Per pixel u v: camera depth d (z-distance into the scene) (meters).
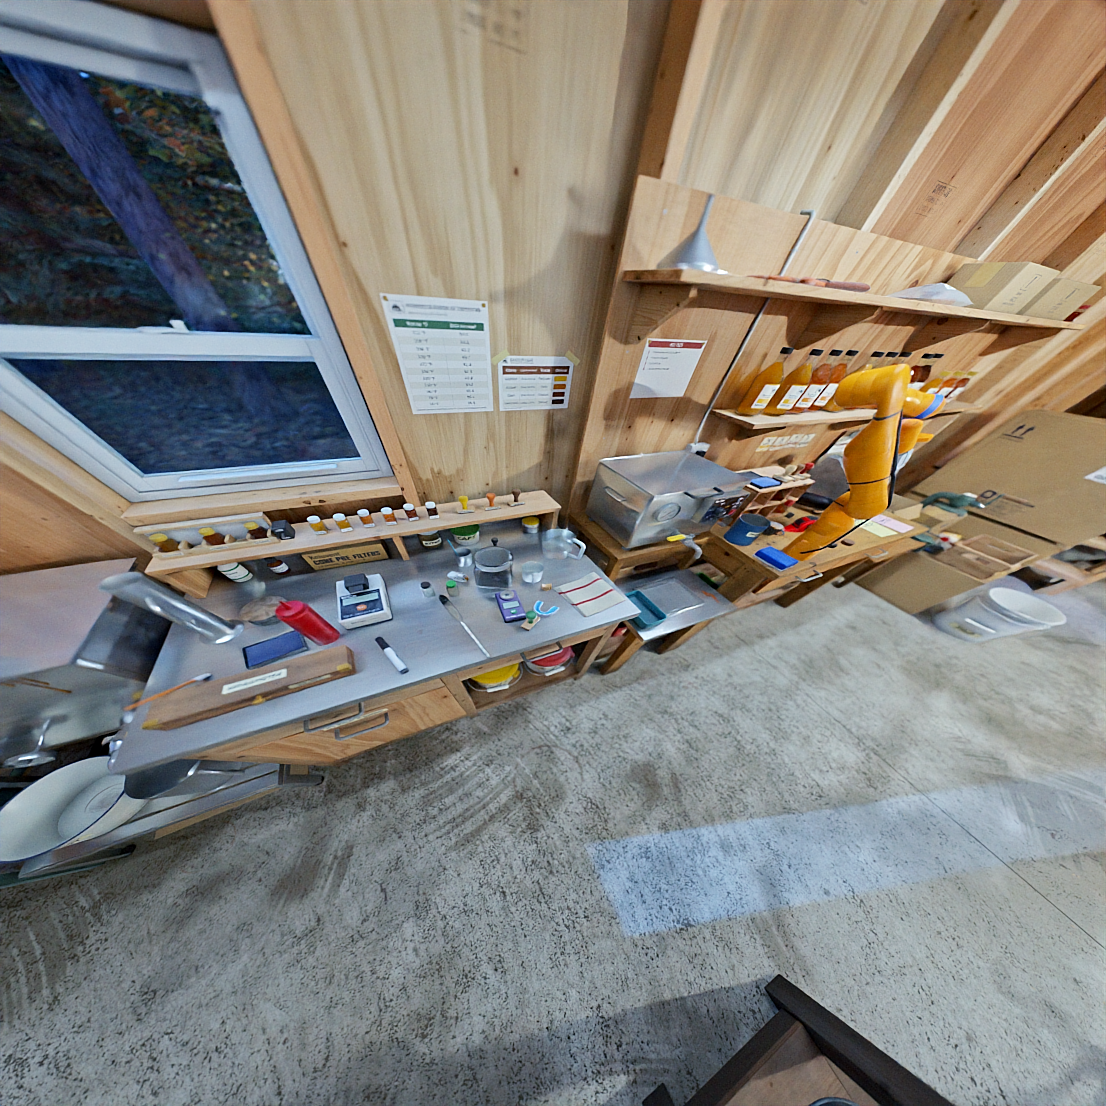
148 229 2.750
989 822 1.210
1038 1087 0.787
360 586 0.784
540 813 1.143
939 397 0.802
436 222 0.572
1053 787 1.319
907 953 0.942
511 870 1.024
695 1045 0.802
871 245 0.813
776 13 0.521
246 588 0.853
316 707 0.627
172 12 0.357
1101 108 0.776
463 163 0.530
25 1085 0.709
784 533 1.182
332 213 0.523
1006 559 1.843
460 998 0.833
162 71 0.399
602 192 0.618
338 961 0.865
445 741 1.305
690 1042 0.804
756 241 0.708
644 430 1.051
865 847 1.128
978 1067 0.803
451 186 0.545
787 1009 0.804
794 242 0.739
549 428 1.014
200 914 0.913
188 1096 0.711
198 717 0.584
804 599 2.110
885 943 0.955
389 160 0.502
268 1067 0.743
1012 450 1.808
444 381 0.790
